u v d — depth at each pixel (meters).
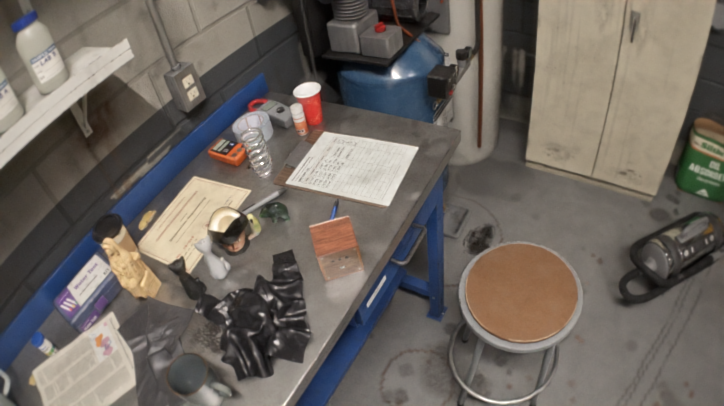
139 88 1.009
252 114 1.267
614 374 1.439
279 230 0.990
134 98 1.004
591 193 2.118
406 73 1.467
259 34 1.347
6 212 0.741
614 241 1.884
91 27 0.823
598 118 1.849
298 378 0.730
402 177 1.055
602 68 1.672
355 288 0.855
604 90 1.737
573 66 1.746
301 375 0.734
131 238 0.947
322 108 1.324
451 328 1.719
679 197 1.998
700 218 1.581
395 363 1.644
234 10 1.216
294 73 1.570
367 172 1.083
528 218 2.066
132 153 1.048
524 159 2.364
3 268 0.751
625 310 1.623
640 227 1.912
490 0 1.740
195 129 1.214
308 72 1.642
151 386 0.732
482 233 2.041
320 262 0.829
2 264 0.748
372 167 1.094
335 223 0.871
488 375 1.548
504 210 2.124
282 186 1.095
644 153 1.821
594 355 1.516
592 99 1.802
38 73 0.614
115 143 0.989
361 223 0.974
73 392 0.721
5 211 0.738
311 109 1.218
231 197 1.091
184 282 0.843
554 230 1.990
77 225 0.936
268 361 0.751
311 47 1.321
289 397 0.705
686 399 1.278
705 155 1.797
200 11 1.104
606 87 1.721
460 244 2.016
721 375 1.295
